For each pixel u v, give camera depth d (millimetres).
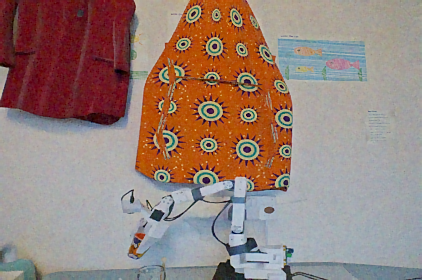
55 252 906
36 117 945
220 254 962
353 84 1086
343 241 1014
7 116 936
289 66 1064
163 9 1036
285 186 958
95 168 948
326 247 1004
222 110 940
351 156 1053
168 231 951
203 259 954
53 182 929
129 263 927
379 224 1035
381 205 1044
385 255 1025
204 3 959
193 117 927
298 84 1061
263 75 978
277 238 989
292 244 992
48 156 936
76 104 858
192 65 943
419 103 1108
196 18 951
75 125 956
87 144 954
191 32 951
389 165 1065
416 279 772
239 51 960
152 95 933
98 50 888
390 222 1041
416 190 1066
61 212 921
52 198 923
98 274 798
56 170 934
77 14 890
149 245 732
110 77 888
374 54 1110
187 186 975
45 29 864
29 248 899
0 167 916
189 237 957
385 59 1113
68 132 951
